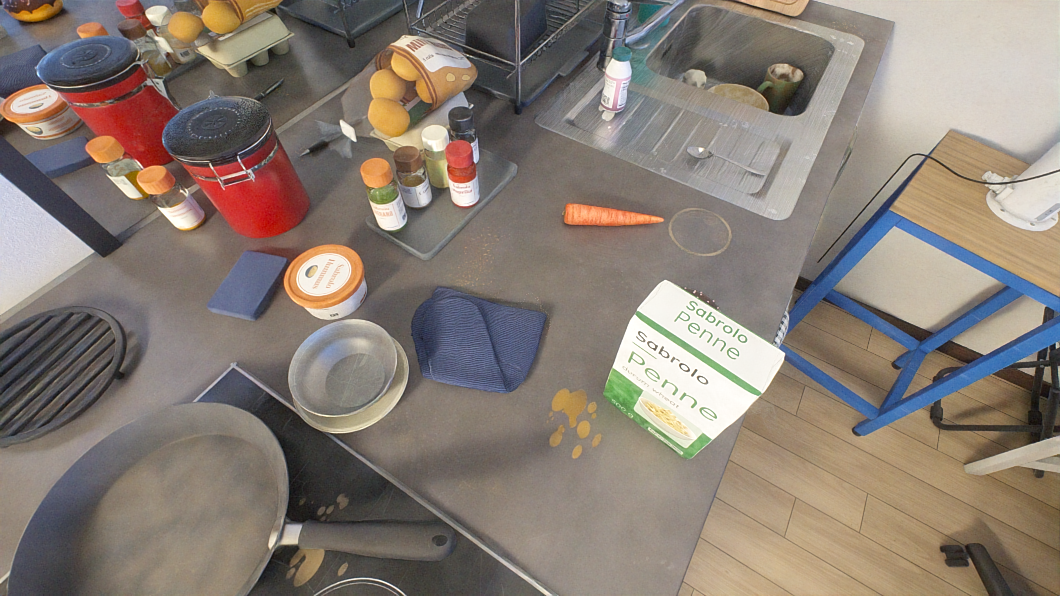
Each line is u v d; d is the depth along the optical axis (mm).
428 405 550
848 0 1086
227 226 698
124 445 489
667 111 880
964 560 1224
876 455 1420
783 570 1249
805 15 1078
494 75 919
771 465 1399
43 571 428
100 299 624
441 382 566
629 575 457
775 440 1441
